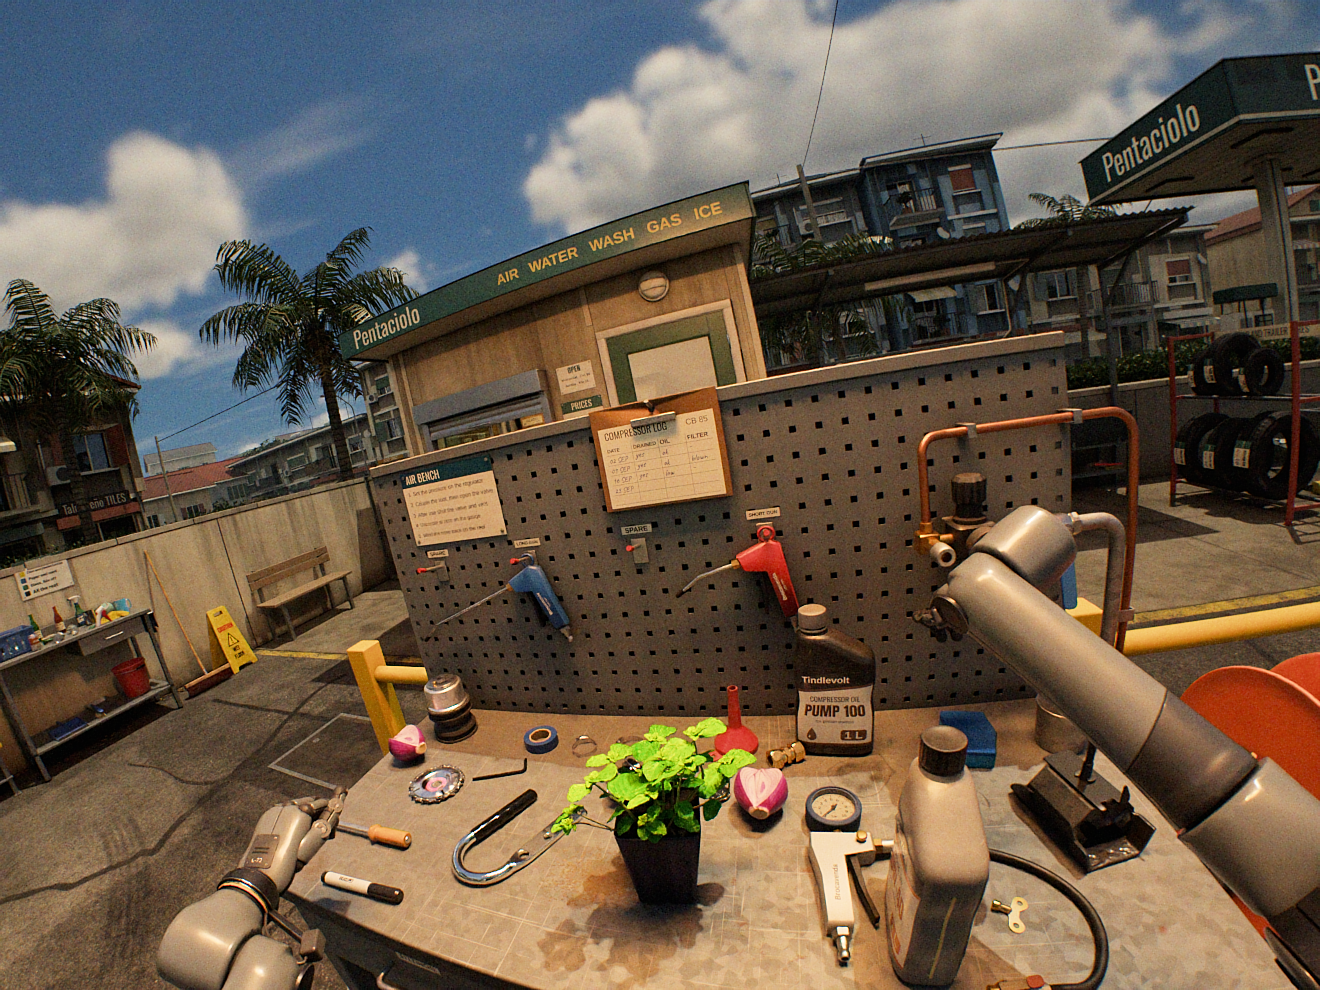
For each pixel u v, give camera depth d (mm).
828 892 396
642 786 450
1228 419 2128
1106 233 2443
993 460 530
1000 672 594
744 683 759
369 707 1315
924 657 627
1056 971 244
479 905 514
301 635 4843
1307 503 1722
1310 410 1795
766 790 538
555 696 920
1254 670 286
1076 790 346
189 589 4133
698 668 807
